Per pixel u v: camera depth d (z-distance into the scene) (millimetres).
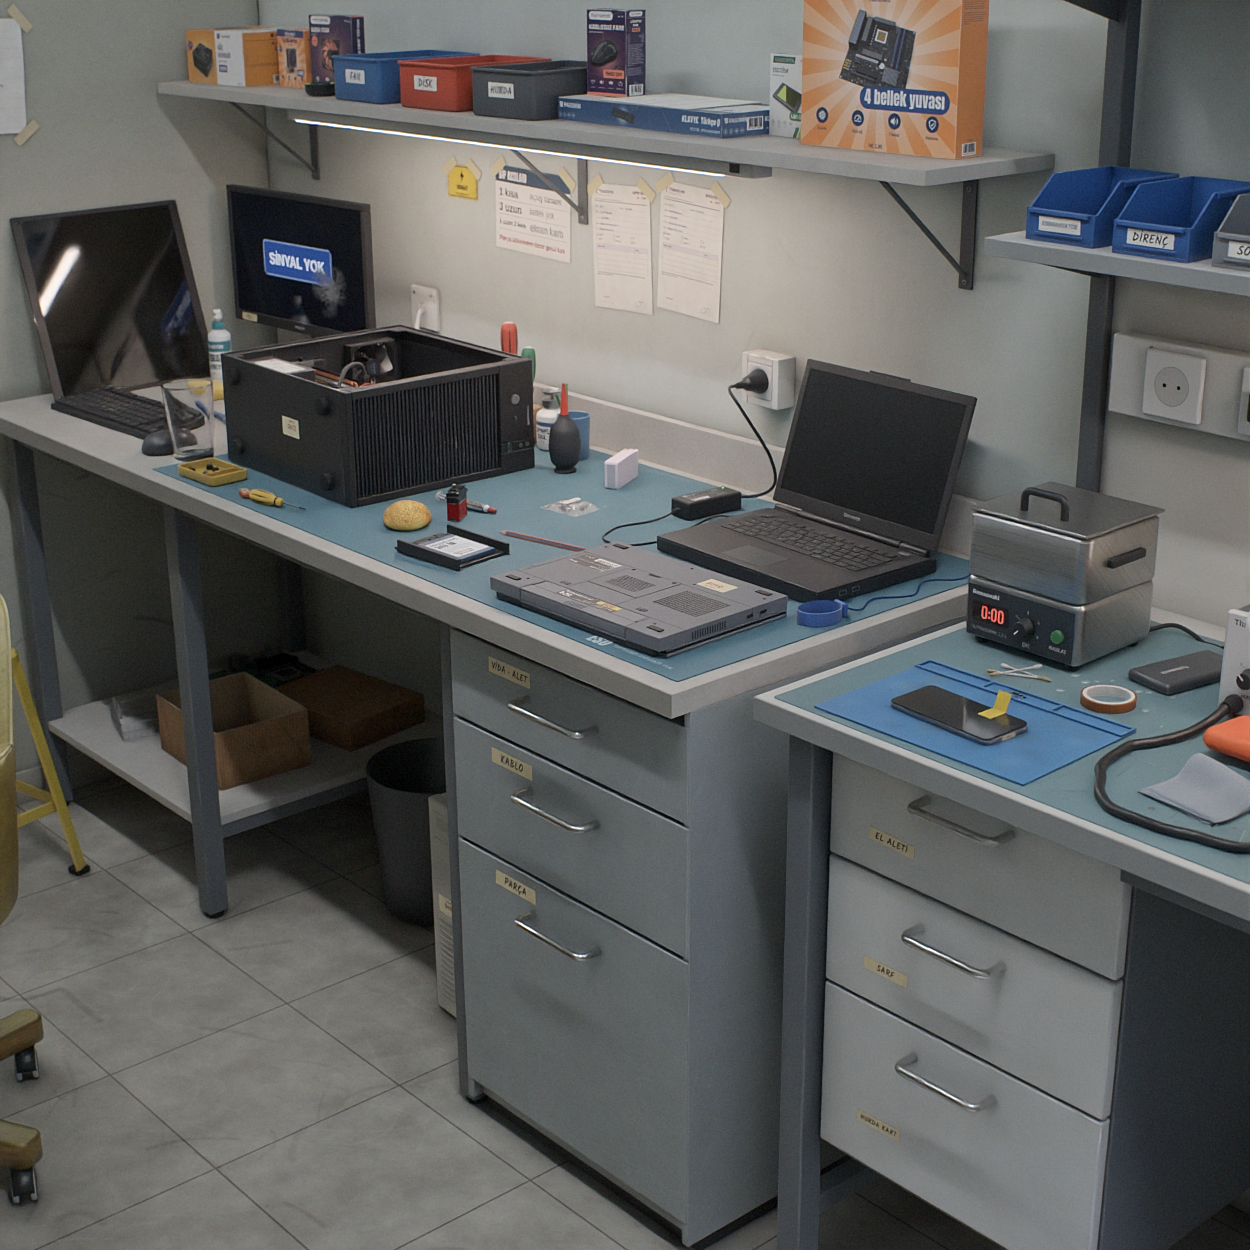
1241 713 2223
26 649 3989
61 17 3698
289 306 3869
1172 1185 2283
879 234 2863
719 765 2440
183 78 3897
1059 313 2654
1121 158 2473
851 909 2359
